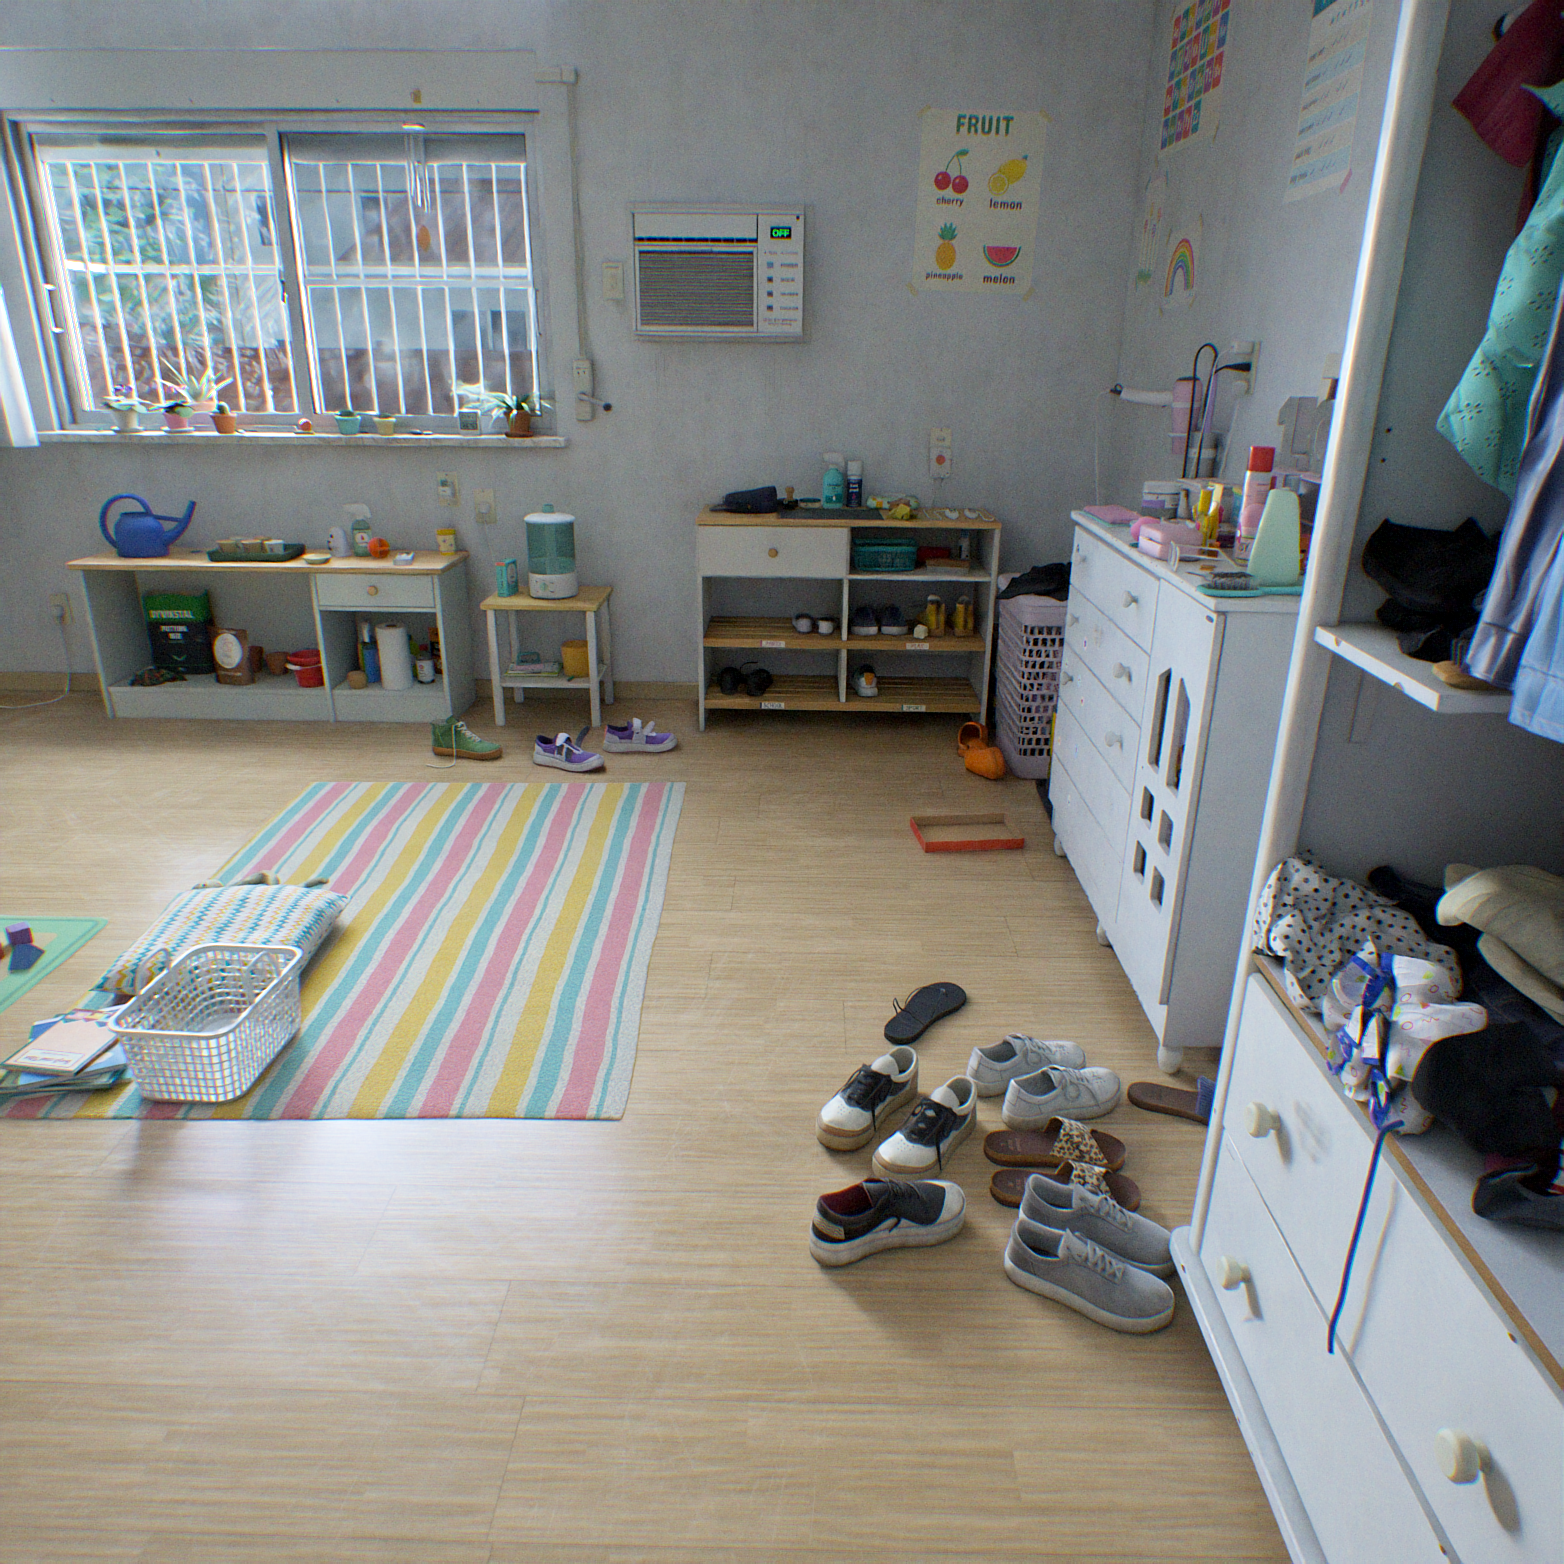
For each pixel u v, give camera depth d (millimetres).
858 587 4169
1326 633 1244
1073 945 2582
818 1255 1668
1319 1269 1218
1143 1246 1653
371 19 3546
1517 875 1201
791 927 2646
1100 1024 2281
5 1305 1578
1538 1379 856
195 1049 2144
